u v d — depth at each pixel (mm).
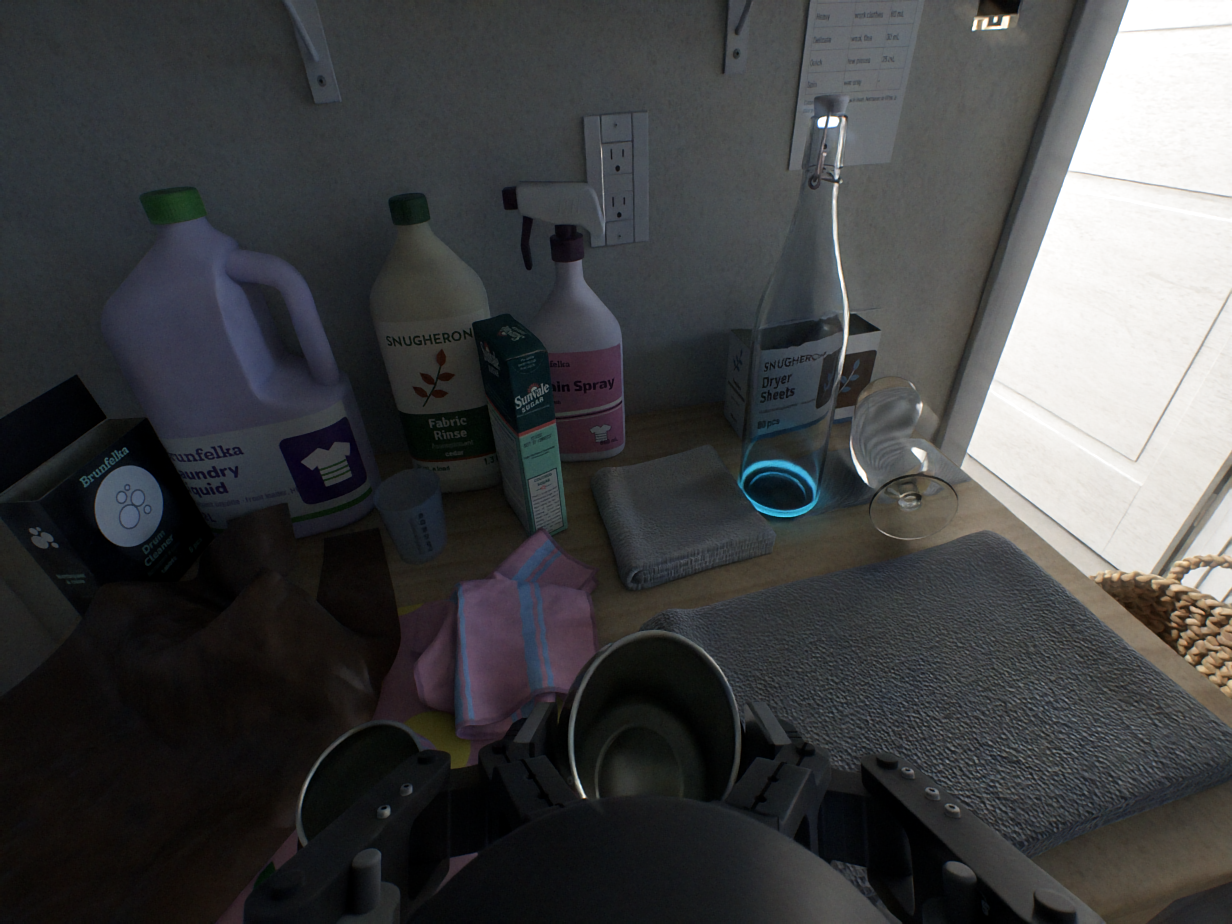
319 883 88
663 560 454
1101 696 343
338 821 106
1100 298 1439
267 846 308
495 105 505
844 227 634
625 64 509
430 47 474
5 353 529
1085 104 602
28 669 662
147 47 439
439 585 476
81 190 477
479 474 567
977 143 614
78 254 500
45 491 417
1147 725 325
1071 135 617
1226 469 1246
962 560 435
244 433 466
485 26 475
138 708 380
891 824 119
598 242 582
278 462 486
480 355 483
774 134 567
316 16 446
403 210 445
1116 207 1372
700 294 640
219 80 458
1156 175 1277
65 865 304
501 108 507
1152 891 281
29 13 416
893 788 114
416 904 115
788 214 613
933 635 385
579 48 496
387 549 516
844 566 469
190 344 421
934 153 610
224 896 289
